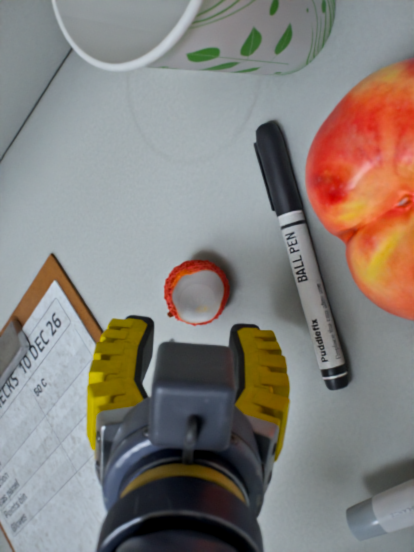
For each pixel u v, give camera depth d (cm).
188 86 32.9
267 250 31.1
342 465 29.9
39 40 35.8
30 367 44.4
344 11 27.0
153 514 14.8
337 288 28.9
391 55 26.0
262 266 31.4
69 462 42.9
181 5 27.3
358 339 28.6
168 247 35.2
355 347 28.7
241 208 31.7
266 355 24.6
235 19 21.1
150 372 37.4
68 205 40.2
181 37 19.5
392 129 18.5
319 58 28.0
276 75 29.5
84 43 22.5
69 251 40.8
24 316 44.3
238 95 31.0
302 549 32.0
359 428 29.1
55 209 41.1
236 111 31.2
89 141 38.2
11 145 43.3
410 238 18.9
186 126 33.3
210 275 30.6
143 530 15.2
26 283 44.2
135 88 35.3
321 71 28.1
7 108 39.5
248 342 25.7
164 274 35.7
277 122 29.8
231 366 17.0
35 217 42.6
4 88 37.8
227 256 32.7
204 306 30.6
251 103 30.6
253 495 18.2
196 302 30.5
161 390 15.8
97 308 39.7
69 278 41.1
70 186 39.9
